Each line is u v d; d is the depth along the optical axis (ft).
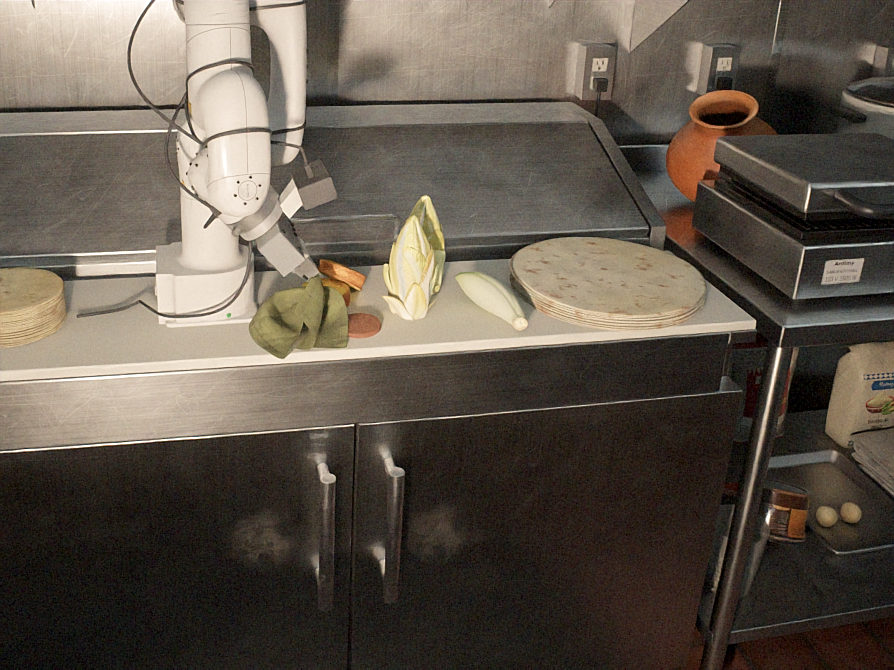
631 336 4.376
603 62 6.548
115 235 4.865
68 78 6.034
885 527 6.374
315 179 3.887
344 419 4.226
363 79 6.413
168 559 4.309
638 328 4.335
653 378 4.483
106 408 3.982
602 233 5.286
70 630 4.340
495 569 4.704
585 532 4.737
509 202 5.384
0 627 4.262
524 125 6.006
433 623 4.748
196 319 4.274
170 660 4.510
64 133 5.501
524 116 6.160
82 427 3.991
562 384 4.391
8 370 3.848
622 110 6.863
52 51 5.958
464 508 4.535
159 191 5.169
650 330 4.353
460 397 4.306
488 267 5.001
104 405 3.976
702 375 4.535
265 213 3.856
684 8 6.688
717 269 5.194
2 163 5.228
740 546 5.197
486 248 5.172
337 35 6.270
